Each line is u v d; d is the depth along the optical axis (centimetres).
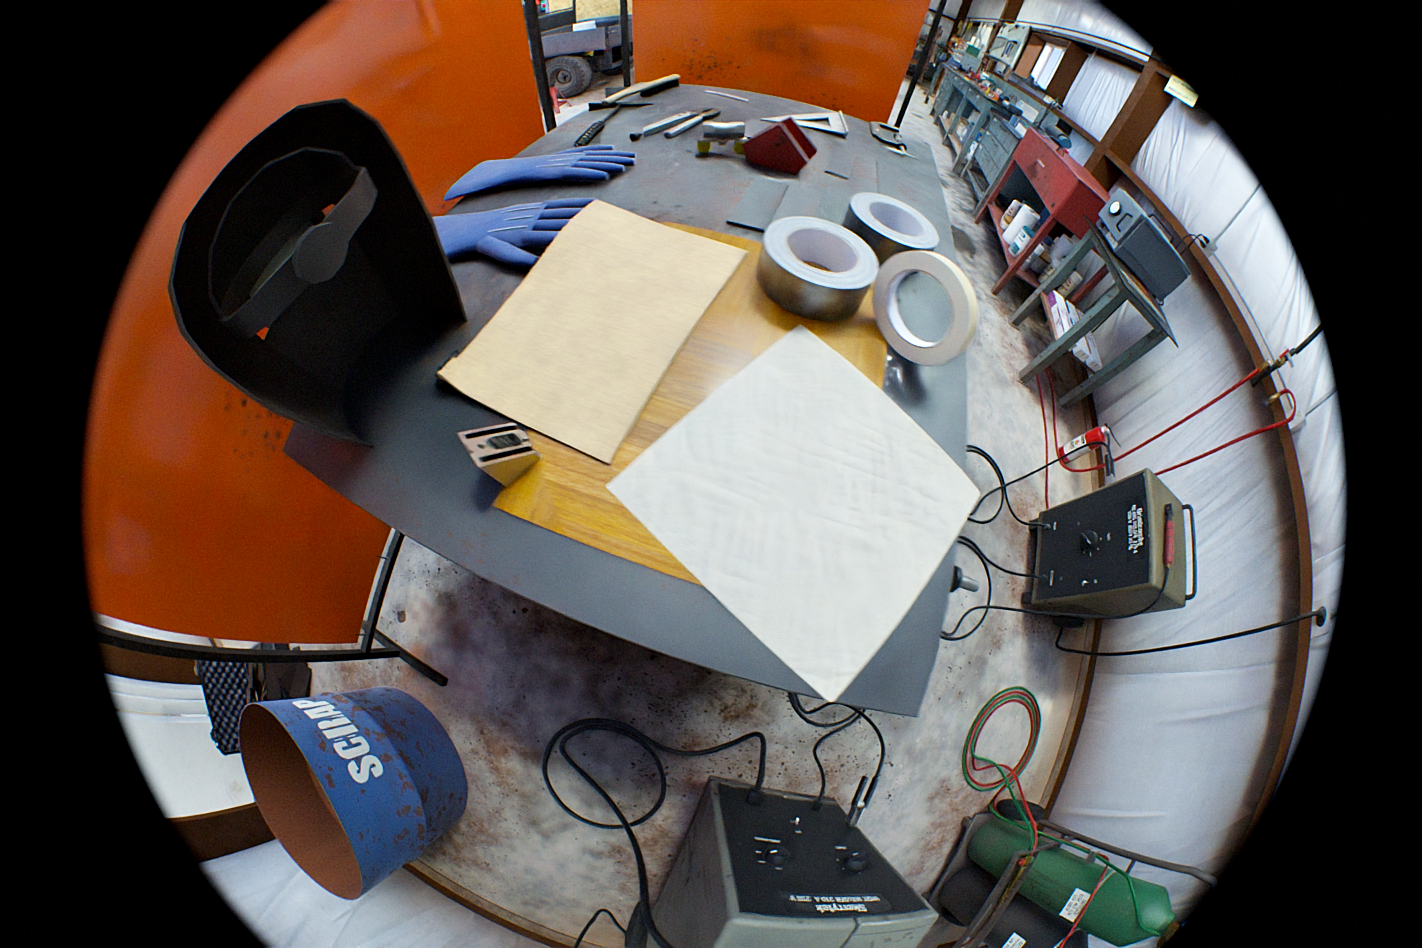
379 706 76.1
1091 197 76.3
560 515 29.9
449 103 40.1
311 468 29.3
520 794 90.7
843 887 42.2
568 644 106.1
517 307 35.0
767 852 51.0
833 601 29.3
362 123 10.6
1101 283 129.8
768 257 33.3
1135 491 70.7
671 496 30.8
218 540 29.7
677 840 90.5
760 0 53.7
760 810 71.9
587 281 36.1
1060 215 96.6
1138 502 68.7
